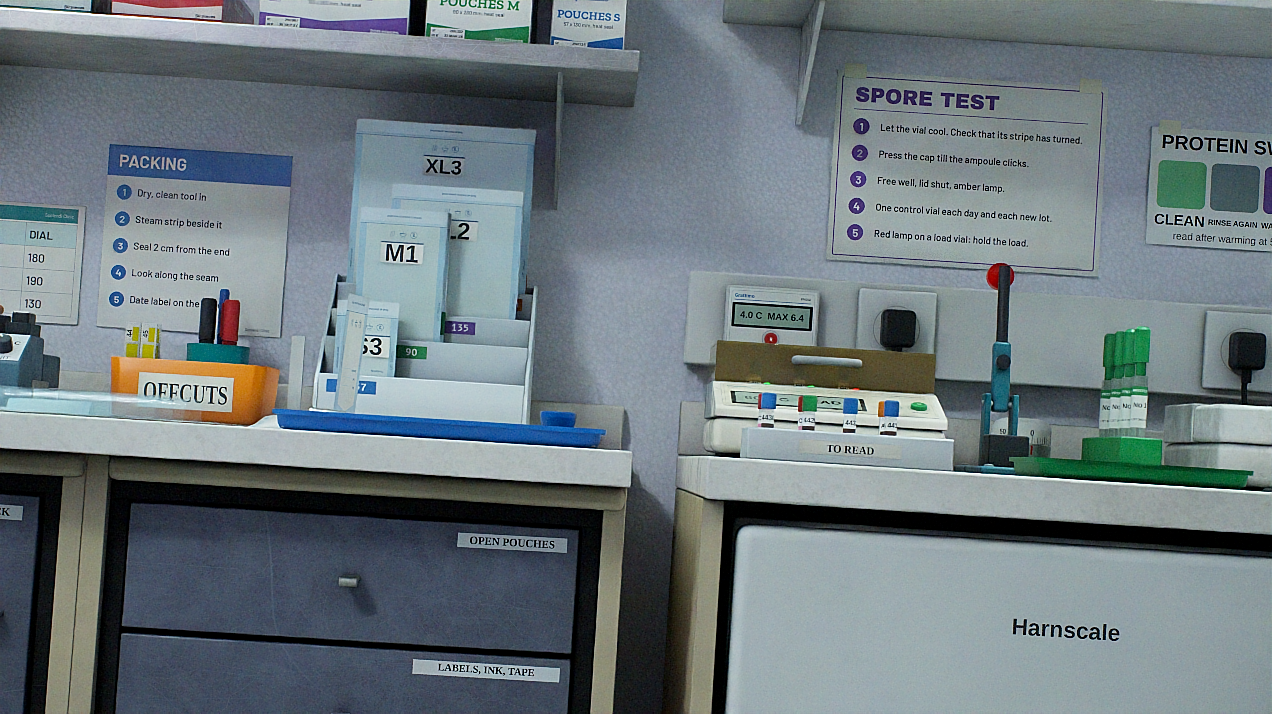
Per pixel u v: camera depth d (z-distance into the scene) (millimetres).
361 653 1906
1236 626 1873
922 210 2492
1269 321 2444
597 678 1910
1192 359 2450
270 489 1923
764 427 1982
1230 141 2503
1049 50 2506
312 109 2486
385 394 2288
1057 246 2494
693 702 1871
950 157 2495
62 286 2469
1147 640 1871
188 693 1903
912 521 2205
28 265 2469
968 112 2498
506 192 2383
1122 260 2498
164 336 2472
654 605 2472
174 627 1906
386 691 1905
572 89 2392
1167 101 2507
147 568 1909
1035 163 2497
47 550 1916
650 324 2484
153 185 2476
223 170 2478
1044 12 2334
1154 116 2506
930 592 1869
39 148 2478
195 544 1909
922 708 1865
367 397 2288
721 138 2494
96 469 1908
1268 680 1872
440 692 1906
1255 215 2500
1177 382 2449
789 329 2425
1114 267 2498
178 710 1903
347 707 1903
